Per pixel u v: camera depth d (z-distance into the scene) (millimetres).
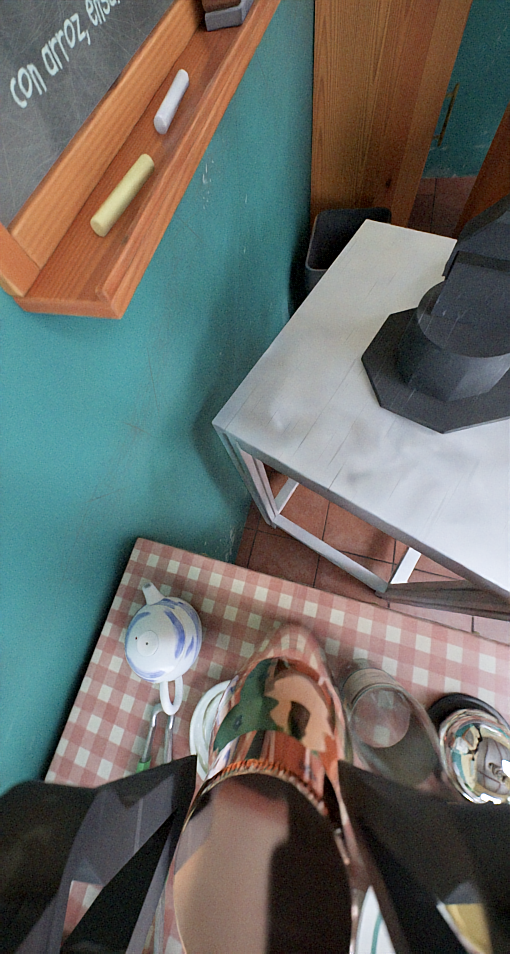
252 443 417
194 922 79
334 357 444
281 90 676
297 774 89
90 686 357
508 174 713
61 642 349
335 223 1076
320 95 911
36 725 337
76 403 306
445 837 55
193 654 308
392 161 1004
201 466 645
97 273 221
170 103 274
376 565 1037
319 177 1092
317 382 434
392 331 432
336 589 1031
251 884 79
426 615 963
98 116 252
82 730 342
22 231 213
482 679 300
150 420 435
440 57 796
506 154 749
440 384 365
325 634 336
